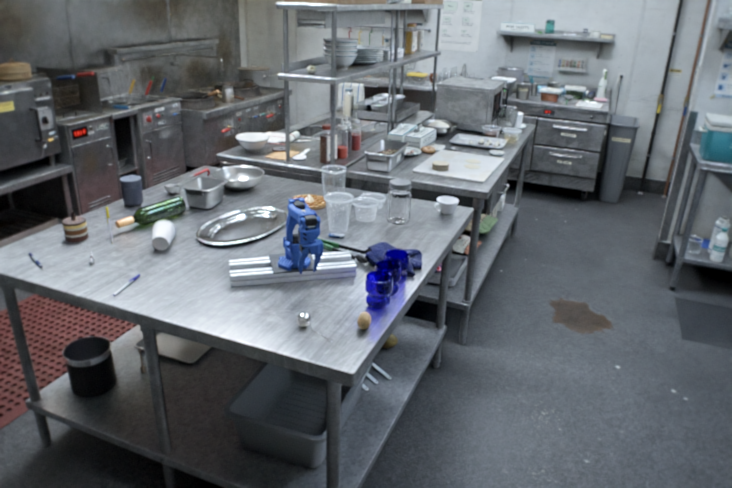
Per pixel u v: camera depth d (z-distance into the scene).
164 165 4.867
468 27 5.956
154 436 2.126
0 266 1.986
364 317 1.672
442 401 2.745
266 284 1.933
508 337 3.281
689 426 2.615
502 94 4.167
